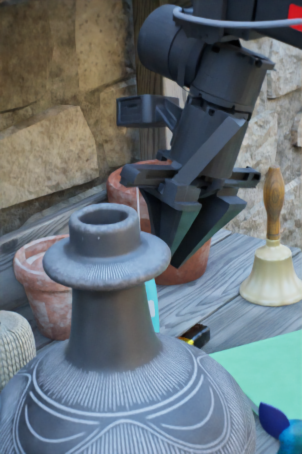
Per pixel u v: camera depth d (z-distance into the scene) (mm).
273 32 623
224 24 636
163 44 714
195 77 700
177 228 711
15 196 1038
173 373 554
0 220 1040
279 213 991
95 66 1106
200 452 526
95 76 1111
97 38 1097
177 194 690
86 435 519
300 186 1628
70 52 1074
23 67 1007
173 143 722
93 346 541
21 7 985
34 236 1022
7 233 1054
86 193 1151
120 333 537
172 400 538
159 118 745
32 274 900
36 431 532
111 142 1166
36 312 940
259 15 628
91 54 1097
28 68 1014
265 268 1001
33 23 1004
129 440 516
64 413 531
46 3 1020
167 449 518
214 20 645
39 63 1029
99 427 521
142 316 545
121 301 532
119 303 532
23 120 1035
